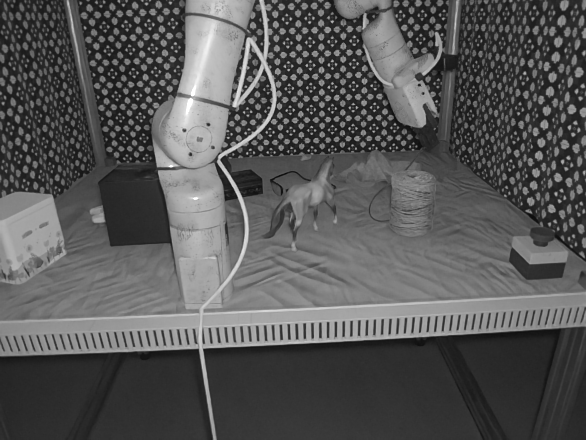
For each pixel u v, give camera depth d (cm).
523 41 102.0
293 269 84.8
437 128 154.0
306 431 147.0
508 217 103.1
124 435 147.2
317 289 78.3
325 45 141.2
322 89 146.7
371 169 127.9
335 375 170.0
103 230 103.5
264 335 71.9
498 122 117.9
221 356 181.6
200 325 69.1
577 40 83.3
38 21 117.7
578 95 84.4
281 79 145.0
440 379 166.1
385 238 95.4
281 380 168.5
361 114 150.9
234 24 59.3
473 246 90.8
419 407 154.4
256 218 107.1
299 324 71.0
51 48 124.2
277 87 145.8
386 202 113.7
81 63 137.0
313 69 144.3
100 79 142.7
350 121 152.1
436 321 72.2
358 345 185.2
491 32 117.9
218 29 58.8
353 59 144.0
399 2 136.8
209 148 63.4
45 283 82.7
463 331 73.0
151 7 134.7
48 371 175.7
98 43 138.5
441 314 71.2
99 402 131.3
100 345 71.2
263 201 116.9
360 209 110.1
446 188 121.5
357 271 83.4
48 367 177.8
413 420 149.5
